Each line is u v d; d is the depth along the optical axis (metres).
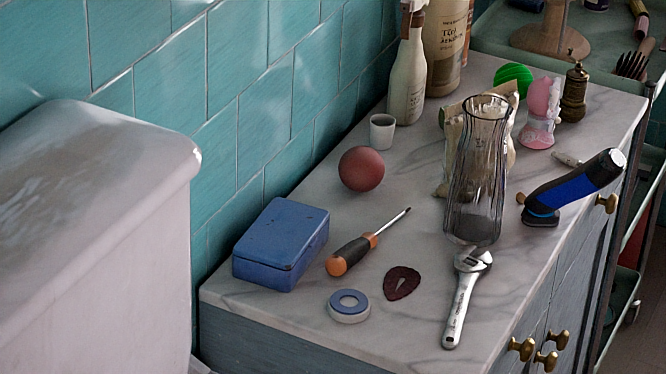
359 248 1.737
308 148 1.923
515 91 1.882
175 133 1.215
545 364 1.959
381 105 2.098
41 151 1.171
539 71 2.220
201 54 1.531
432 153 1.986
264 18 1.655
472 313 1.674
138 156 1.173
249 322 1.681
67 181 1.132
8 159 1.158
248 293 1.683
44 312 1.042
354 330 1.634
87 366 1.133
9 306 0.997
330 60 1.899
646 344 2.904
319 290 1.696
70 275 1.046
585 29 2.449
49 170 1.145
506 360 1.774
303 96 1.847
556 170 1.965
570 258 2.004
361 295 1.668
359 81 2.032
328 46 1.877
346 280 1.716
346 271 1.732
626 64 2.302
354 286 1.707
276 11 1.683
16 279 1.021
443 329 1.644
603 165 1.739
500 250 1.789
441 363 1.591
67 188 1.125
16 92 1.218
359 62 2.008
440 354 1.605
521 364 1.889
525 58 2.295
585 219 2.024
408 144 2.004
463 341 1.627
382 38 2.071
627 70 2.273
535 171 1.959
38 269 1.034
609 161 1.736
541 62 2.285
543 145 2.008
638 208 2.549
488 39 2.395
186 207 1.218
